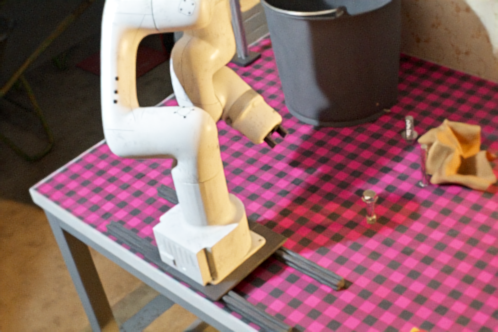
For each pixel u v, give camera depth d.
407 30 1.816
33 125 3.565
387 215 1.422
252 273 1.355
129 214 1.527
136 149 1.219
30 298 2.673
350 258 1.350
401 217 1.412
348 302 1.271
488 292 1.241
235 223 1.308
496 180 1.453
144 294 2.618
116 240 1.472
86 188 1.613
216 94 1.399
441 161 1.470
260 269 1.360
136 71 3.803
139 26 1.231
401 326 1.215
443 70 1.777
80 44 4.142
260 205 1.494
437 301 1.243
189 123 1.197
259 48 1.971
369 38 1.525
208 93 1.363
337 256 1.358
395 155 1.556
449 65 1.784
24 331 2.551
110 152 1.703
